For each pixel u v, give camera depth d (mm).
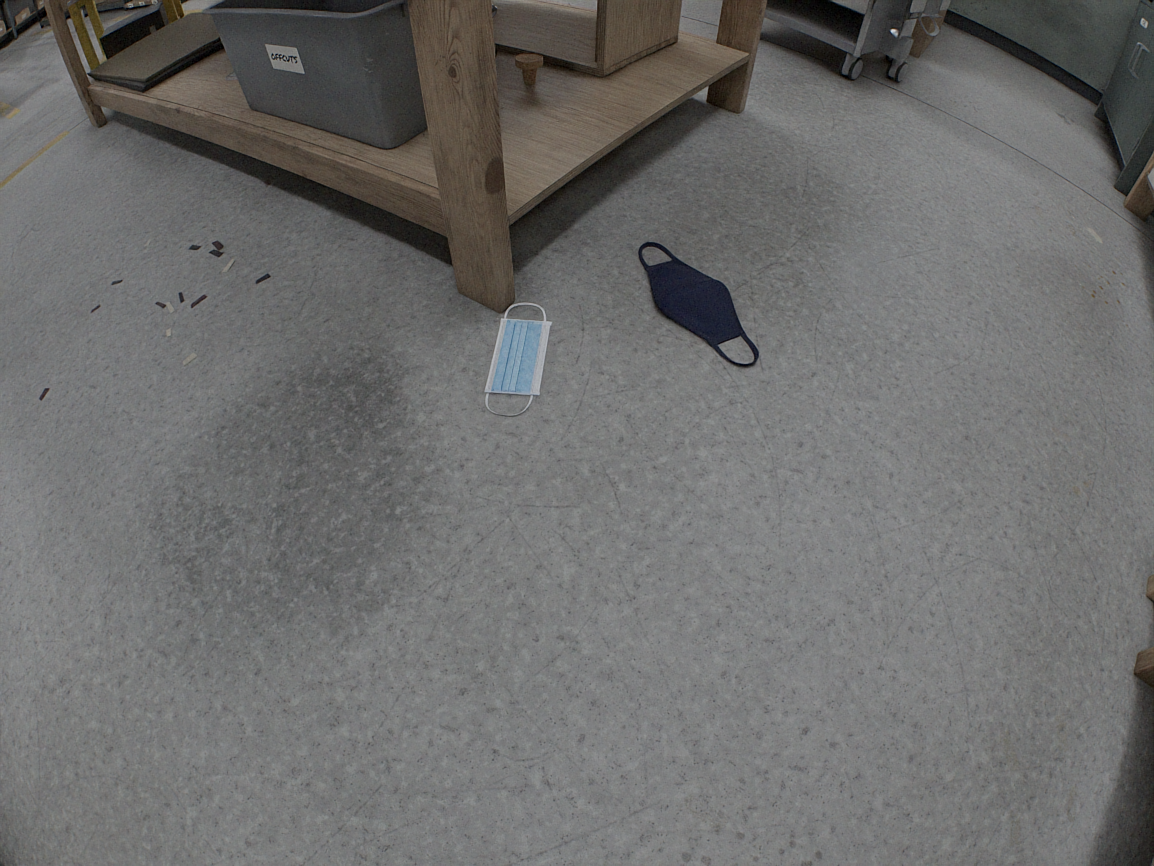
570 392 787
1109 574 651
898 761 547
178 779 518
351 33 644
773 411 778
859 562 668
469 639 619
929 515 700
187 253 954
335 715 570
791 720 576
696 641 621
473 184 667
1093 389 826
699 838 515
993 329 883
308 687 584
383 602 637
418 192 771
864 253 963
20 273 970
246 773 530
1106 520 695
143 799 500
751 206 1017
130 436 744
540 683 597
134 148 1218
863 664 605
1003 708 569
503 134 849
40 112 1572
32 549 644
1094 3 1348
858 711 578
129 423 756
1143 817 464
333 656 603
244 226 988
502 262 782
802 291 901
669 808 532
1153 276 1044
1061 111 1564
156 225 1011
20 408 772
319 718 567
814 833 513
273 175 1078
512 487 714
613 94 931
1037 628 617
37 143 1377
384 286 891
